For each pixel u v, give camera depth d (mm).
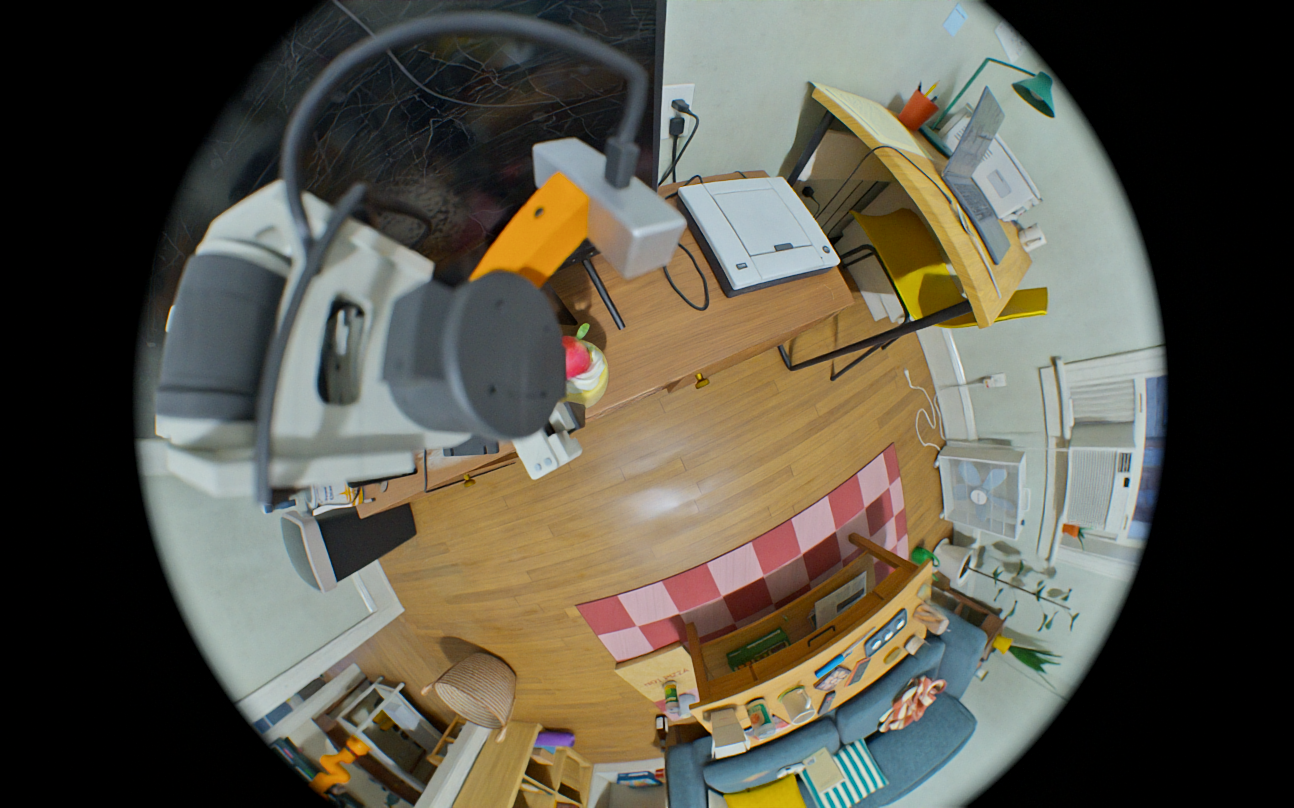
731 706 403
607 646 809
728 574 847
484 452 367
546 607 829
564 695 771
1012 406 473
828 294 406
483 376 58
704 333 395
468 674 579
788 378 919
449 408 53
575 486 878
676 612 830
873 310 933
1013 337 413
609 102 126
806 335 935
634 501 876
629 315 396
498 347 63
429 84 52
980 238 193
